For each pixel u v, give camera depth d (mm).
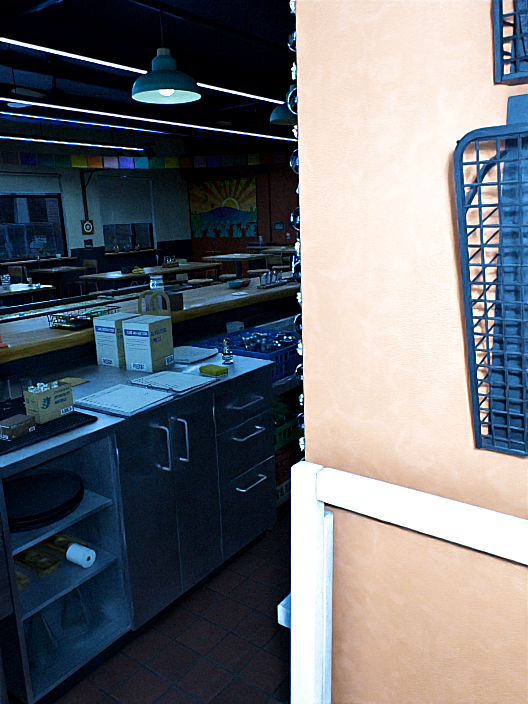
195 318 3458
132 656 2124
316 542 585
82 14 5102
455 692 573
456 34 448
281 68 7229
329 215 545
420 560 565
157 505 2123
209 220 12951
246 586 2488
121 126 8282
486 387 491
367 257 531
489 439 480
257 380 2540
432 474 538
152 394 2113
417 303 511
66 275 10866
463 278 401
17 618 1733
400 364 533
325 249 555
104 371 2539
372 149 507
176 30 5614
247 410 2505
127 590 2071
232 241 12709
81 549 1988
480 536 477
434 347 510
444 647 570
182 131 9168
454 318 494
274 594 2429
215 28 5001
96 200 11221
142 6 4957
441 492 536
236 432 2459
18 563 2012
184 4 4944
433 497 511
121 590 2076
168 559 2203
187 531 2274
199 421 2259
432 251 494
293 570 604
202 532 2349
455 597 551
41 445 1727
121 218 11819
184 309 3129
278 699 1913
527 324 456
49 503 1894
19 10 4712
